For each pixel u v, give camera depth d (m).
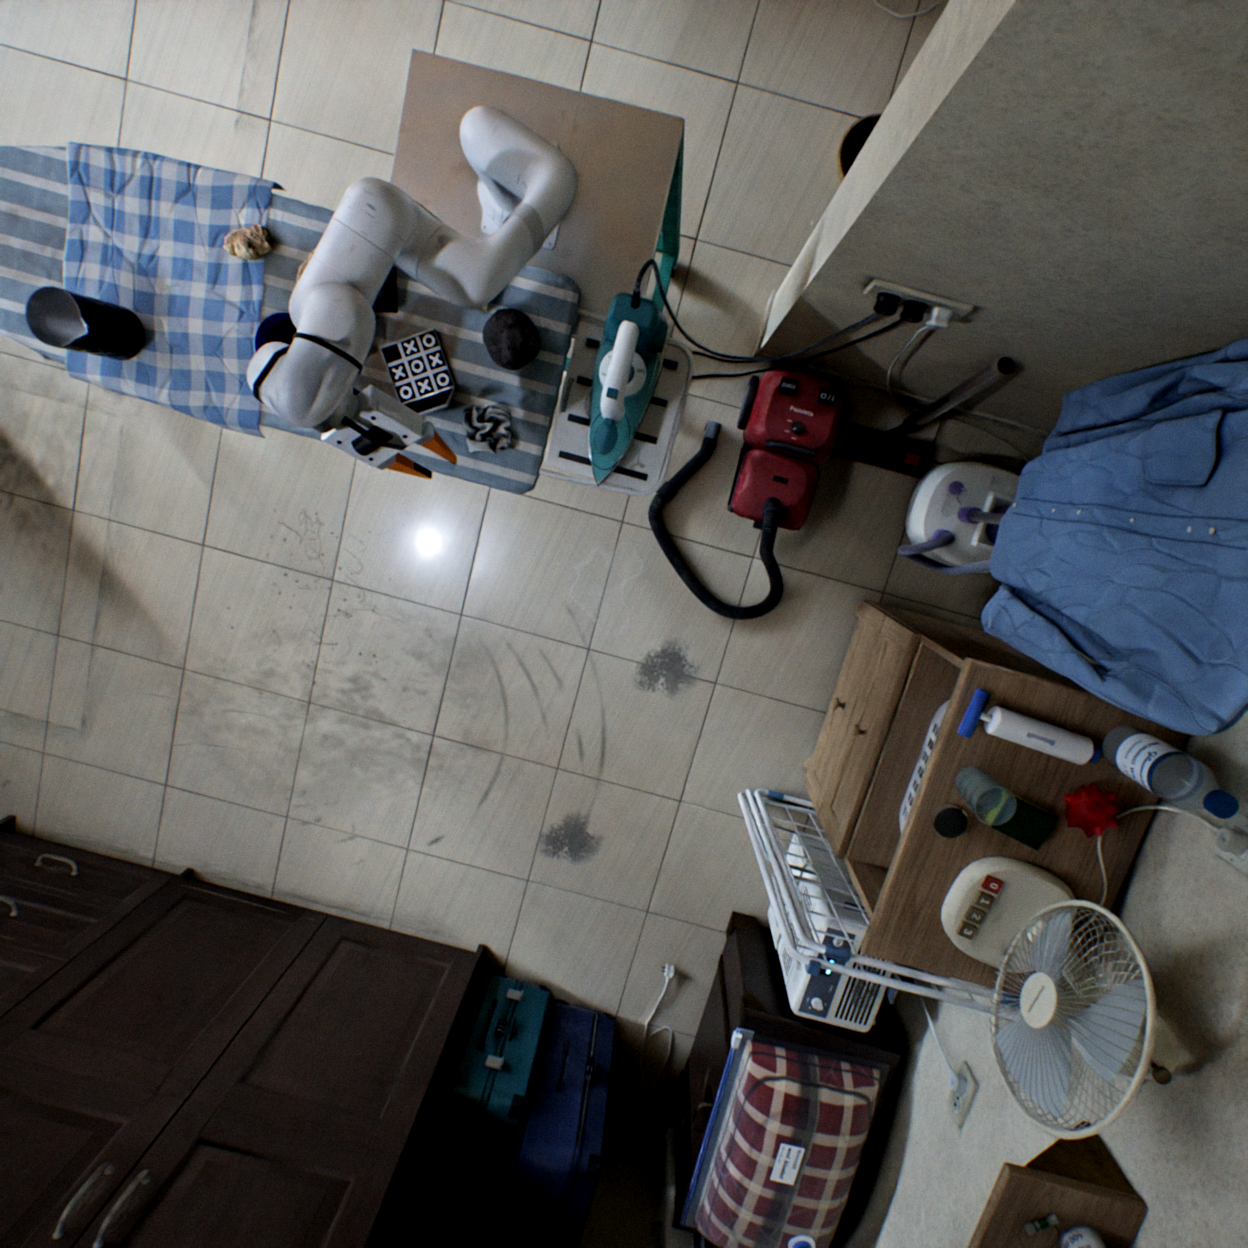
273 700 2.353
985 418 2.074
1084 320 1.132
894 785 1.740
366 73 2.021
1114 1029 1.036
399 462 1.075
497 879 2.441
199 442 2.215
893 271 1.146
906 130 0.807
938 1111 1.838
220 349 1.289
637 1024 2.522
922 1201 1.803
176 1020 1.876
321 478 2.223
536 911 2.458
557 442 1.312
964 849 1.412
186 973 2.024
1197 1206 1.118
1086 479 1.235
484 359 1.279
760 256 2.074
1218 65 0.541
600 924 2.459
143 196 1.248
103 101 2.056
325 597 2.288
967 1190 1.650
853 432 2.109
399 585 2.274
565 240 1.280
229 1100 1.710
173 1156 1.561
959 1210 1.658
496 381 1.285
